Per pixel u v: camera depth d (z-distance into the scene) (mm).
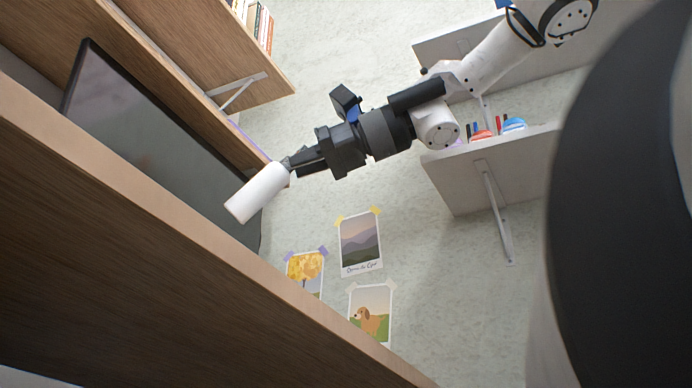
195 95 1114
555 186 103
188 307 503
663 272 81
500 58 922
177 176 1079
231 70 1474
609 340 85
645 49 104
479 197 1146
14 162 313
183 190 1087
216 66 1462
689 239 79
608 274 88
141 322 537
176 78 1070
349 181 1387
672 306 79
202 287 464
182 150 1111
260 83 1515
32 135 295
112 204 352
